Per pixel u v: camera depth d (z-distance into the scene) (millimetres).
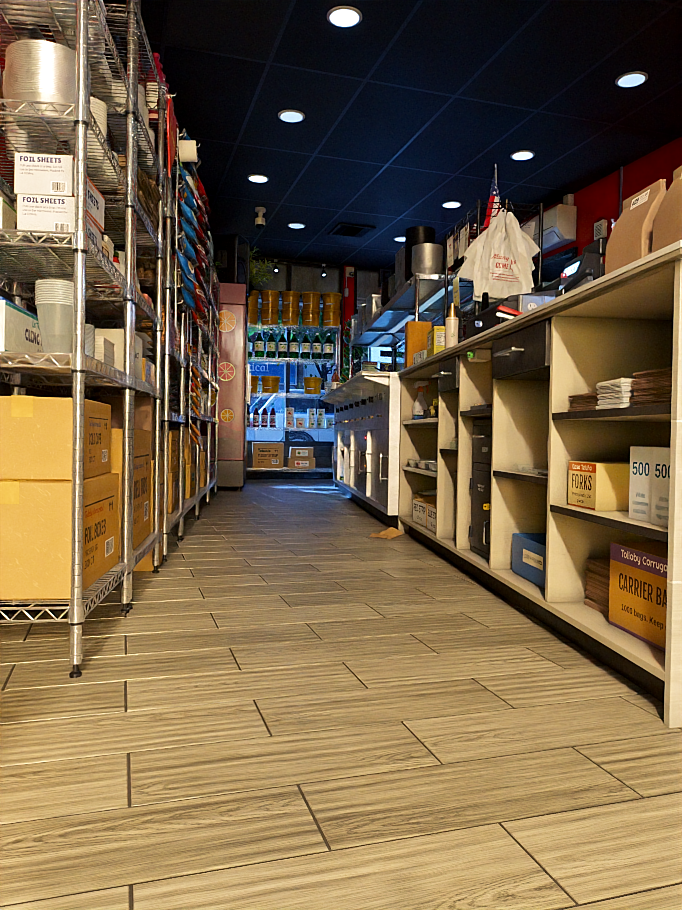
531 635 1954
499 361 2308
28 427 1666
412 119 4792
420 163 5558
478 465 2699
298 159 5524
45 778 1103
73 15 1673
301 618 2094
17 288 2064
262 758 1183
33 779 1099
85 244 1543
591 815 1021
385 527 4239
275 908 809
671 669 1335
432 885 855
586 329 1922
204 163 5633
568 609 1847
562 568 1926
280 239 7777
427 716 1373
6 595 1599
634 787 1105
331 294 8253
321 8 3566
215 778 1112
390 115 4738
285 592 2437
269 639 1873
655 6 3504
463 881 863
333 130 4986
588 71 4122
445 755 1206
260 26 3732
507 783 1111
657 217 1519
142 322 2737
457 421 3125
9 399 1659
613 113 4656
